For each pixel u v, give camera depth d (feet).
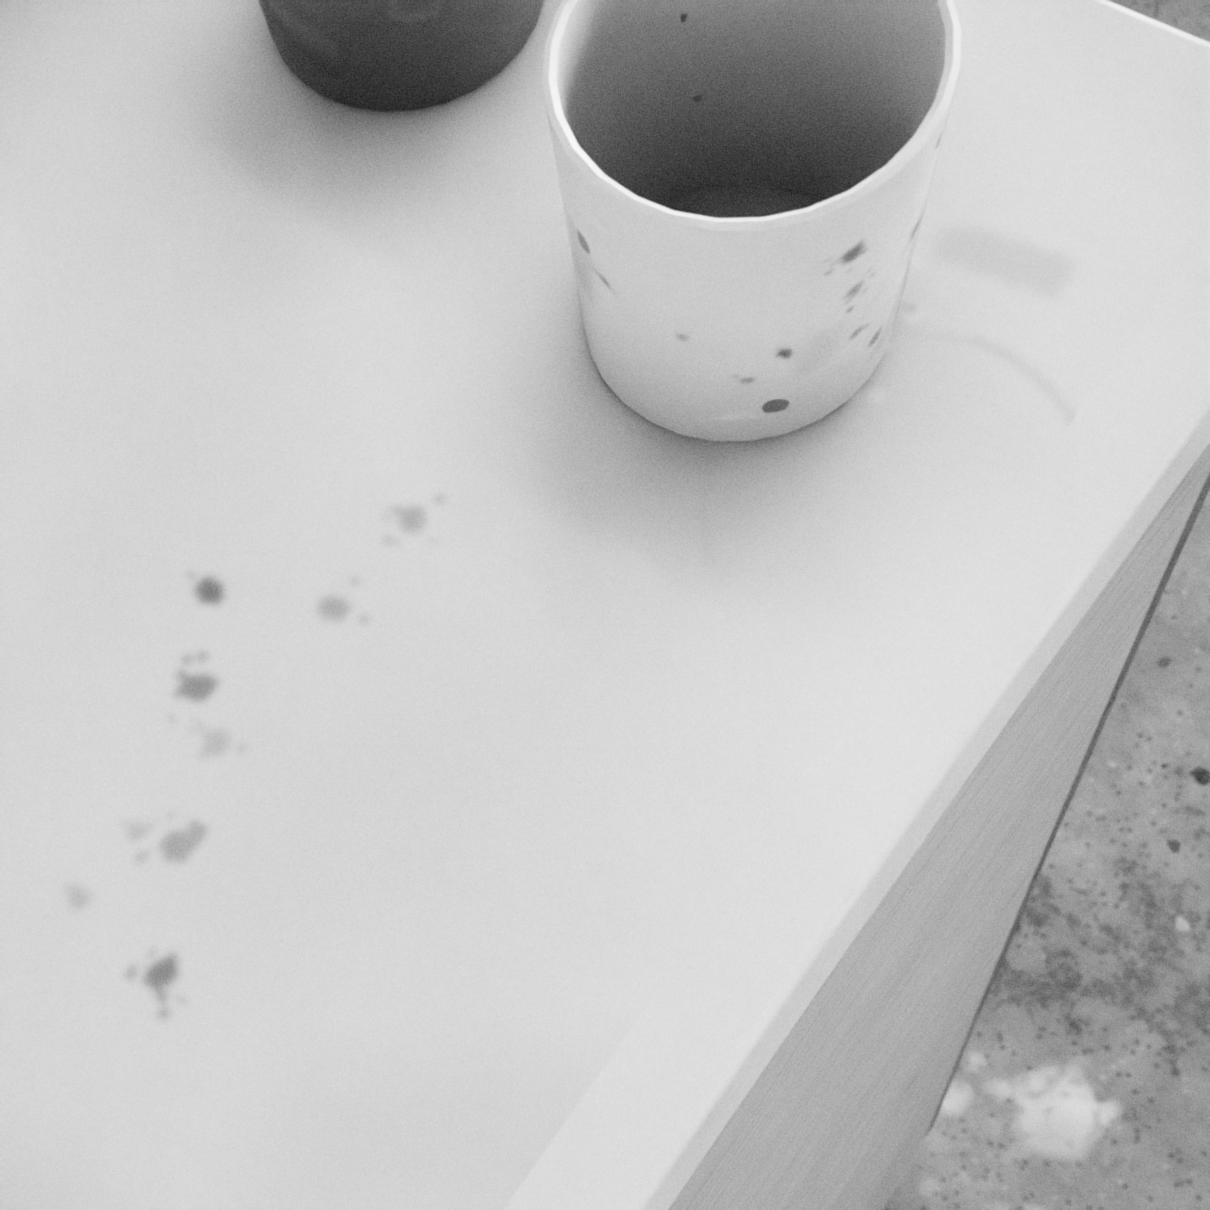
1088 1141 4.154
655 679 1.429
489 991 1.362
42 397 1.580
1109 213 1.518
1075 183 1.531
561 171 1.325
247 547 1.510
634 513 1.479
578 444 1.506
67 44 1.701
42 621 1.508
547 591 1.465
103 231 1.630
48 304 1.611
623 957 1.359
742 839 1.379
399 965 1.377
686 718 1.416
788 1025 1.409
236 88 1.664
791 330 1.351
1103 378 1.471
